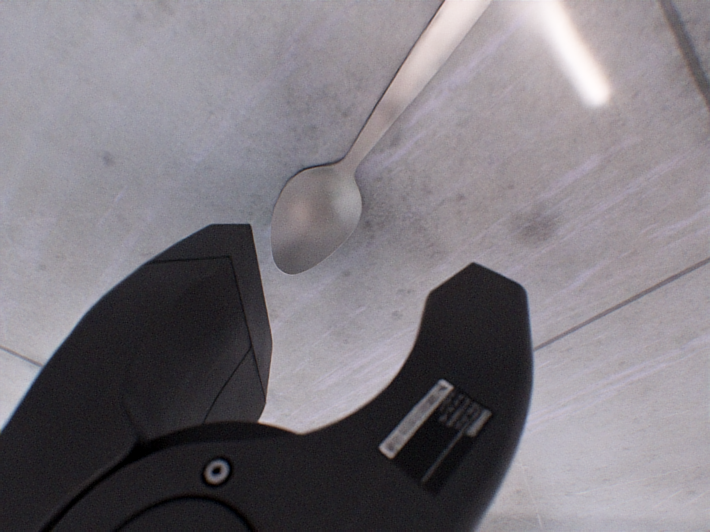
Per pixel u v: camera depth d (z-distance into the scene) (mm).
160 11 183
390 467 71
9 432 76
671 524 489
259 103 206
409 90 201
